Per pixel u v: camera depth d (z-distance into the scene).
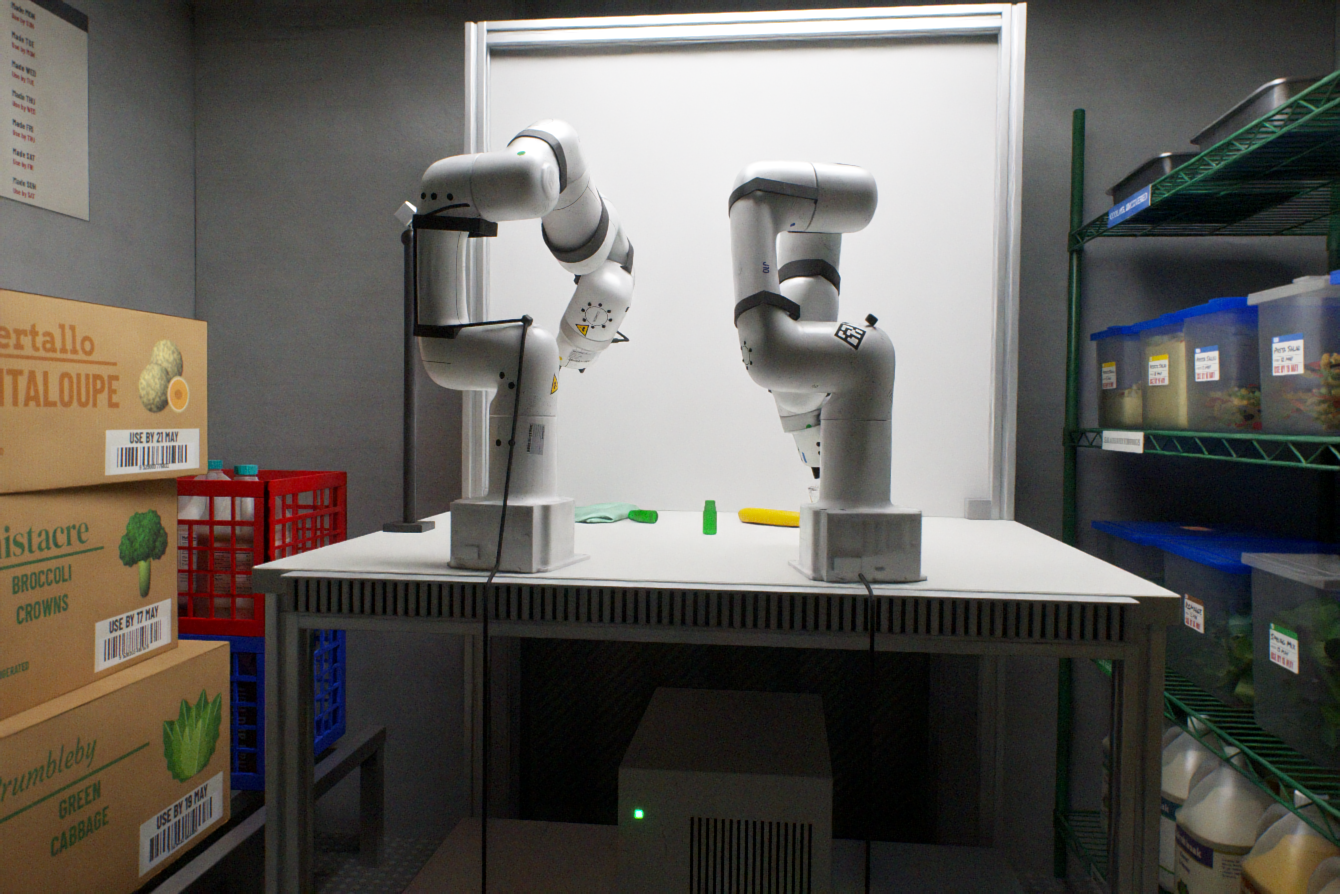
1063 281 2.168
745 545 1.394
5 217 1.782
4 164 1.775
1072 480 2.097
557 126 1.216
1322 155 1.465
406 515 1.514
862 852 1.767
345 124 2.320
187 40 2.325
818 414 1.316
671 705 1.601
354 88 2.315
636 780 1.315
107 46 2.047
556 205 1.260
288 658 1.158
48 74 1.879
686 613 1.062
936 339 1.825
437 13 2.290
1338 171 1.545
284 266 2.346
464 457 1.894
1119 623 1.012
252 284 2.356
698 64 1.859
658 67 1.868
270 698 1.162
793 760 1.351
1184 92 2.130
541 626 1.122
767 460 1.868
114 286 2.081
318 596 1.112
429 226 1.197
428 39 2.294
